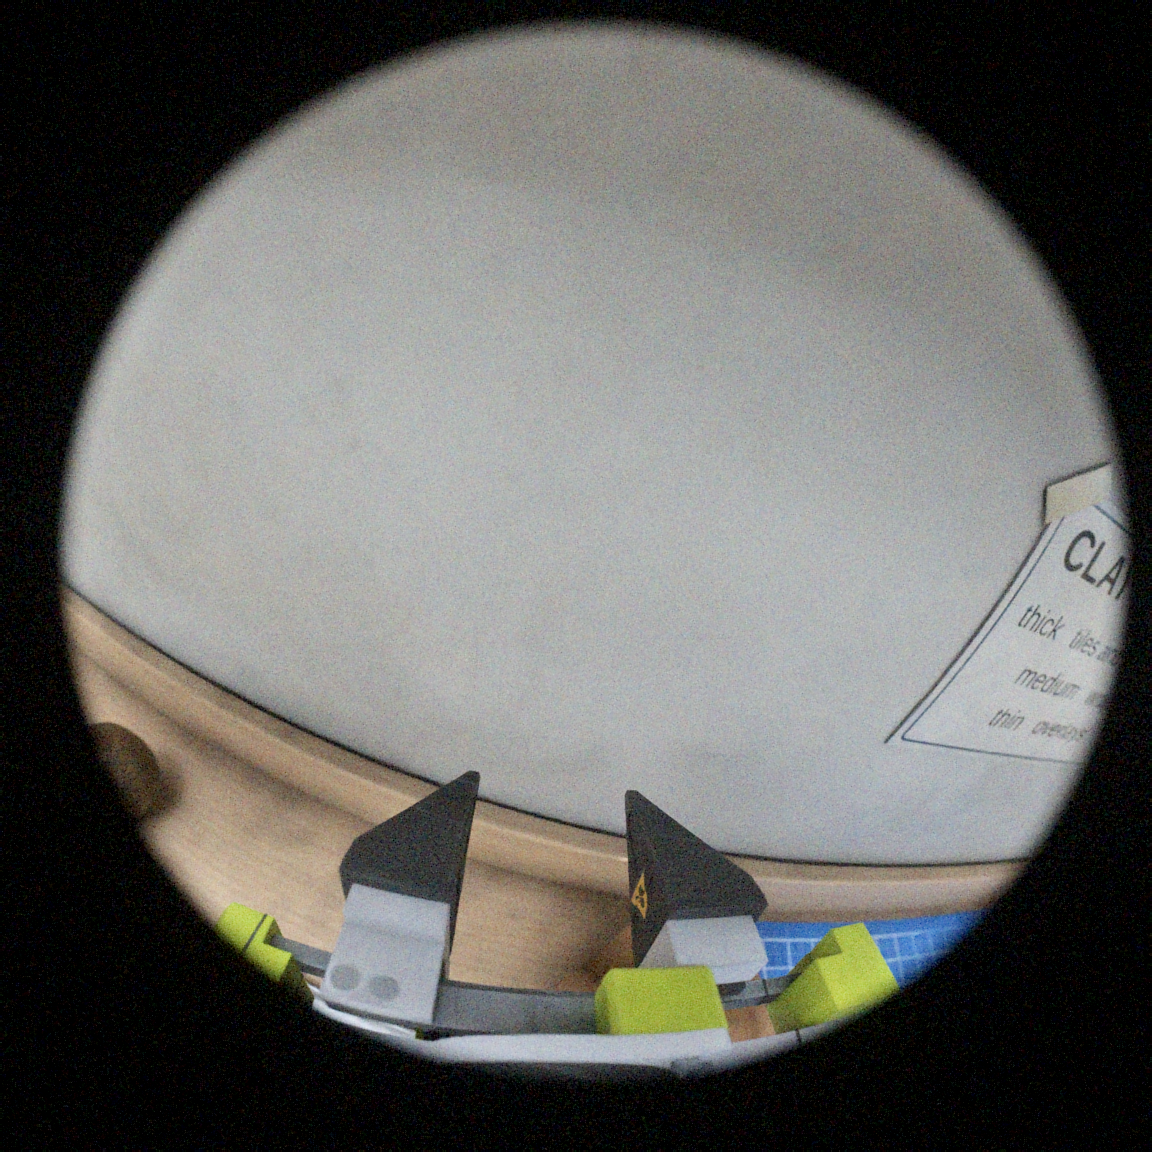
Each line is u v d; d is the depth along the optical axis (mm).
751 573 176
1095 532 141
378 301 140
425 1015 57
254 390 160
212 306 142
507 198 121
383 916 74
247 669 254
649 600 188
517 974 229
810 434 147
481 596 197
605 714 224
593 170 114
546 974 234
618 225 123
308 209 123
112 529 215
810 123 97
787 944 278
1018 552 155
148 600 242
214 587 221
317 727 271
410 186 120
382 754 273
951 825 264
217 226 125
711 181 112
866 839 273
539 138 110
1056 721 199
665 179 114
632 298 134
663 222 121
